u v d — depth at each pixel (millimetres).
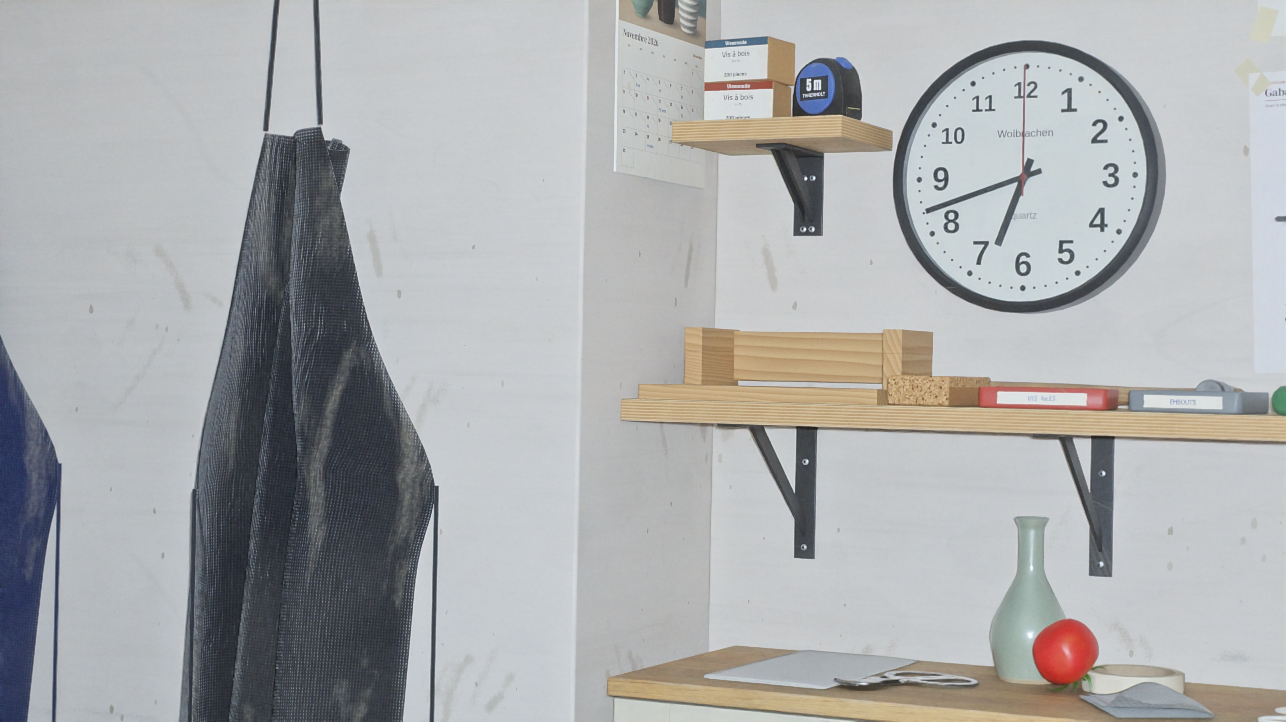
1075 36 2248
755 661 2259
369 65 2266
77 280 2435
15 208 2478
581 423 2152
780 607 2383
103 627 2410
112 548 2406
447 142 2222
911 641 2315
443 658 2212
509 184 2188
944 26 2311
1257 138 2162
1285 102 2150
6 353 2427
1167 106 2204
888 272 2334
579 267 2151
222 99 2350
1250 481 2160
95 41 2430
